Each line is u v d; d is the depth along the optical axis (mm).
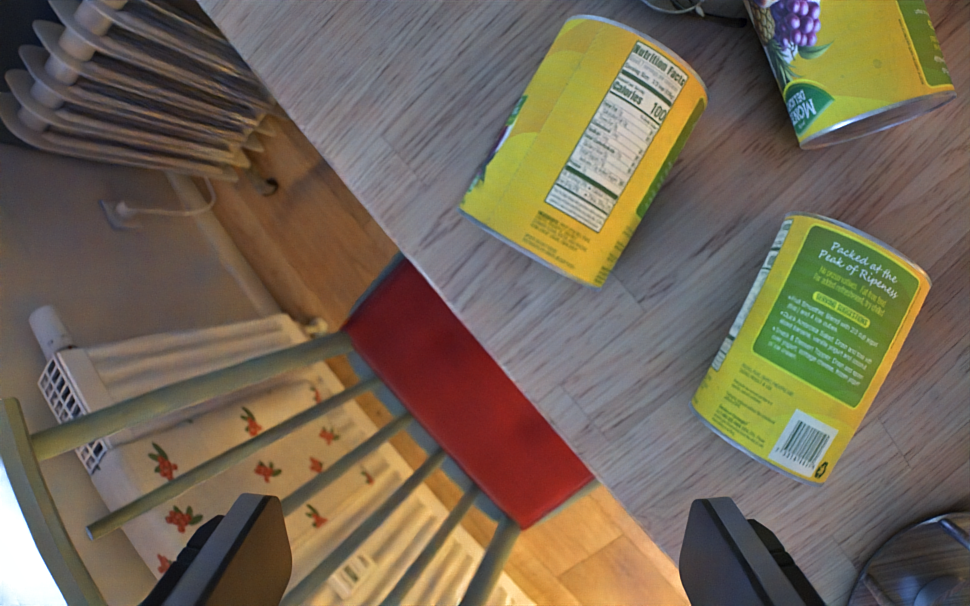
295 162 1138
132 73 687
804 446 188
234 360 803
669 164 216
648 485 279
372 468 908
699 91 201
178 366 695
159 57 685
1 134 725
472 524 1121
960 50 216
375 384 624
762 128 248
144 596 499
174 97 761
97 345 581
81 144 680
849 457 251
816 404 185
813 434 187
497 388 576
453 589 823
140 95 747
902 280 174
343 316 1144
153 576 527
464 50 279
